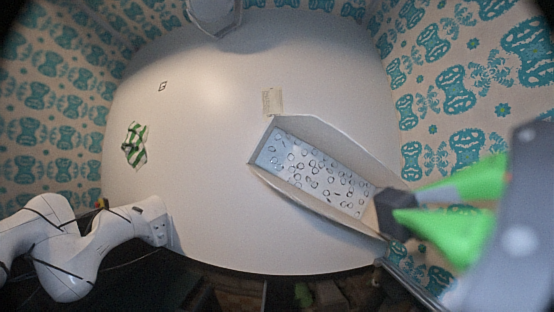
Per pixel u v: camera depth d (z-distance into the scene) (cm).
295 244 33.8
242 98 34.6
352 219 28.6
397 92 31.4
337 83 34.7
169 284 82.4
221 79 34.8
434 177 20.0
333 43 35.2
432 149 20.7
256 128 34.4
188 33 35.7
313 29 35.4
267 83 34.7
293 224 33.9
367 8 25.8
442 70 12.2
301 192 29.9
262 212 34.0
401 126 32.6
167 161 34.3
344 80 34.8
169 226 32.8
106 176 34.2
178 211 33.9
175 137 34.4
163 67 35.2
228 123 34.5
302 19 35.6
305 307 96.9
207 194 34.1
